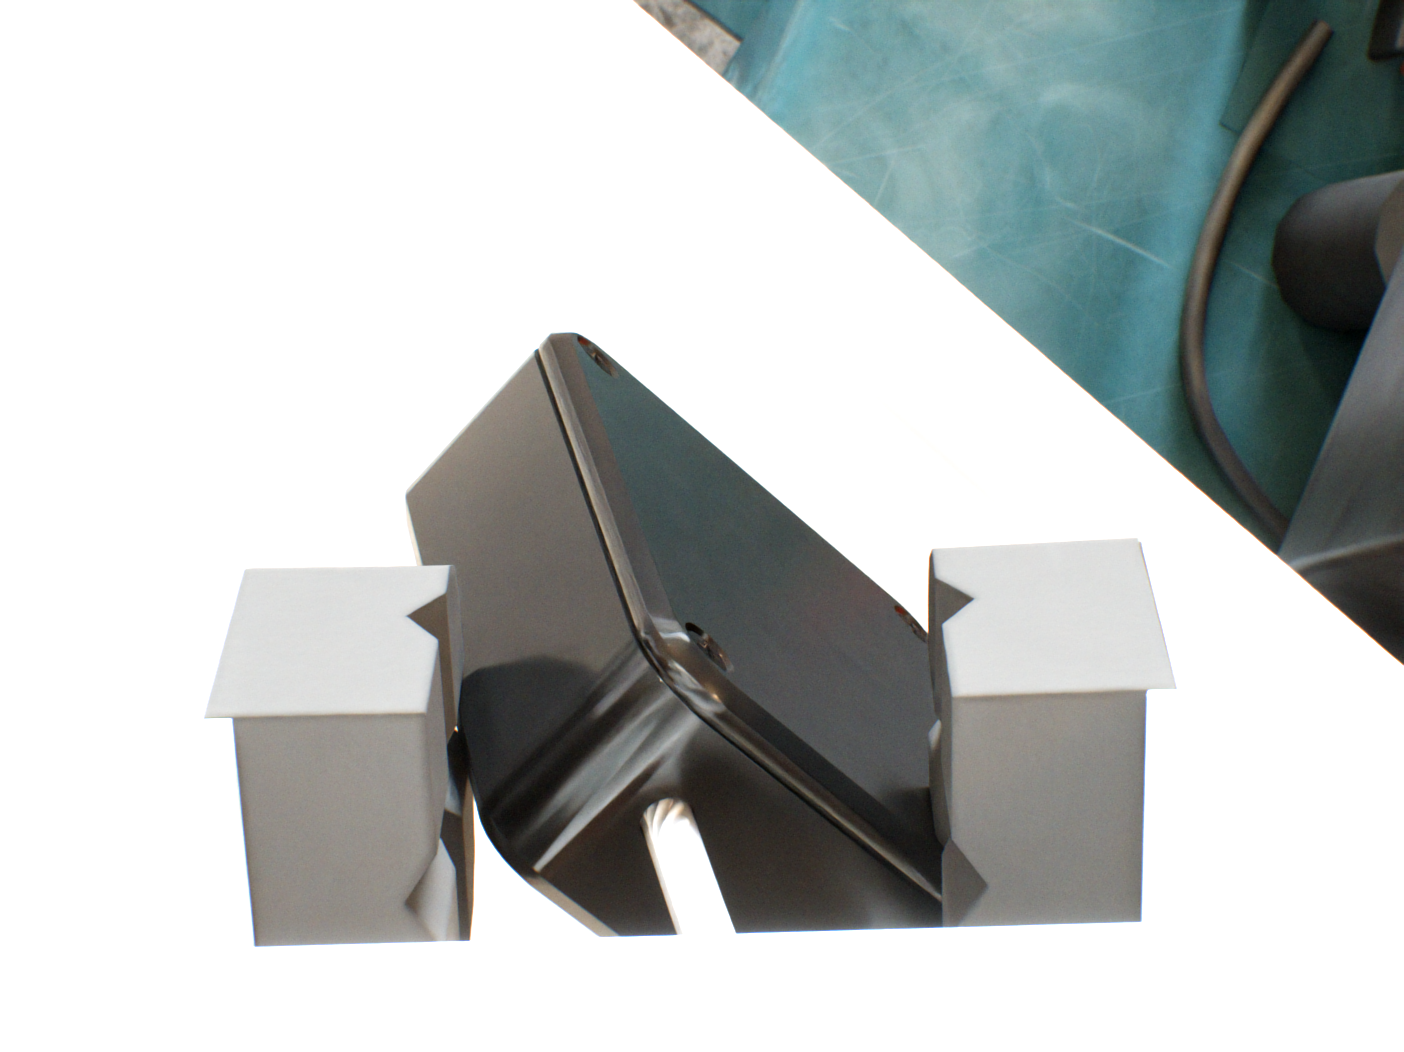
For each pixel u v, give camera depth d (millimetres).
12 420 346
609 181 362
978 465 373
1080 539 376
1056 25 808
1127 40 806
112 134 348
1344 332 818
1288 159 813
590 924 152
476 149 358
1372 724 136
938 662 152
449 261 358
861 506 370
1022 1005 102
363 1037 102
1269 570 382
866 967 105
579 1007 103
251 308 352
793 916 153
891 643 179
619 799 149
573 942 108
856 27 814
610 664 149
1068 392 376
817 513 368
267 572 153
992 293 801
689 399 365
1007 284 801
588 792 149
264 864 143
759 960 106
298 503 354
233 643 147
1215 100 808
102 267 348
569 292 361
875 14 814
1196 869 139
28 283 346
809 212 368
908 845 153
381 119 355
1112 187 803
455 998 104
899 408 371
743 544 169
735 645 153
